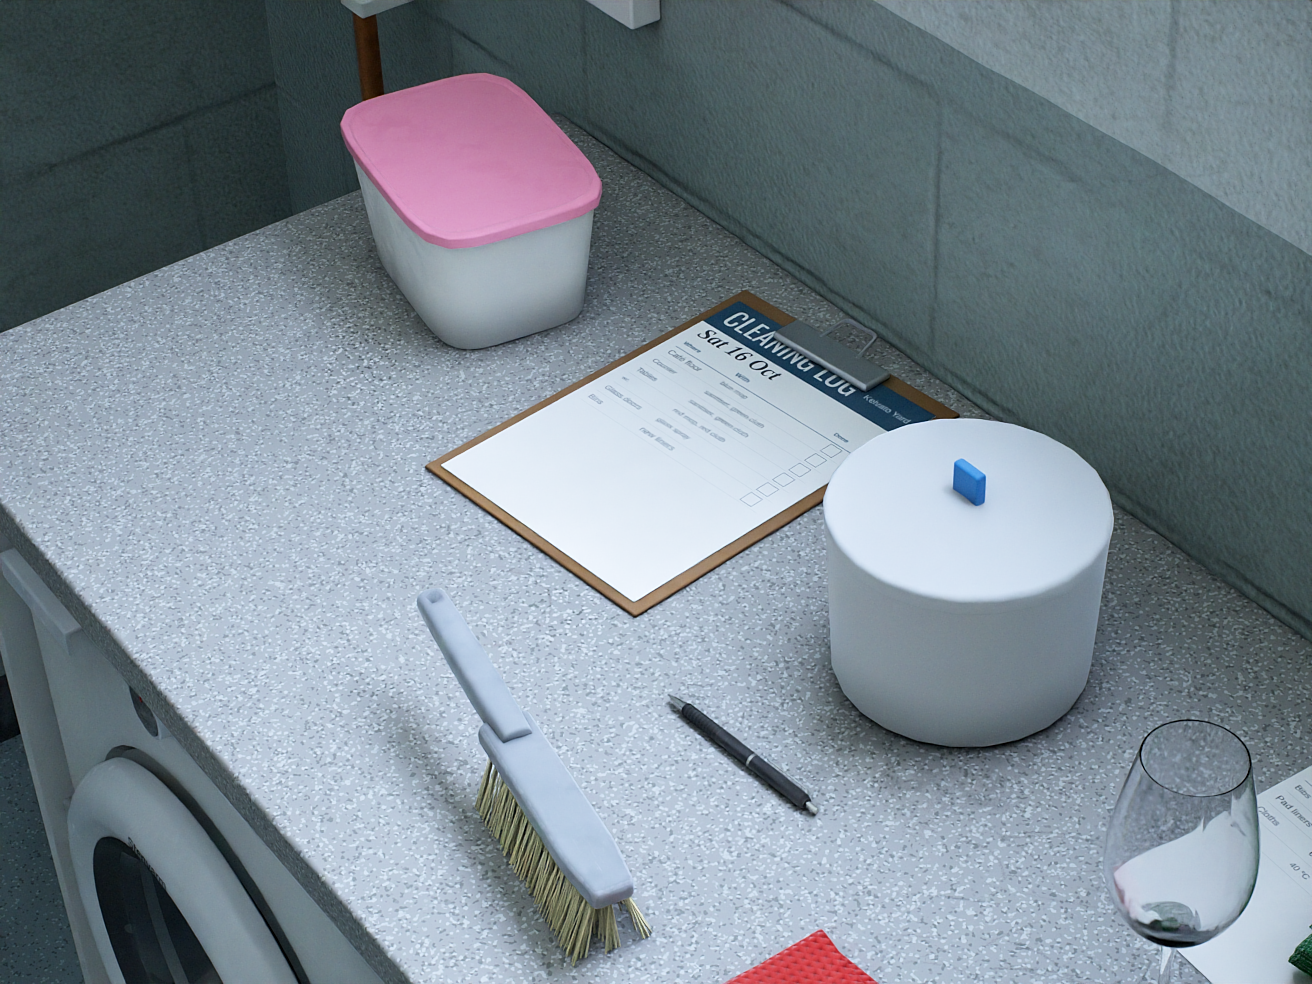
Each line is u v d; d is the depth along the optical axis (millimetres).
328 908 1599
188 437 1938
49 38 2594
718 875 1579
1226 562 1773
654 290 2071
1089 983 1503
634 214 2159
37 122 2634
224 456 1919
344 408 1961
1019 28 1732
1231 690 1692
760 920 1550
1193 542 1795
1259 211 1609
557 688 1713
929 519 1619
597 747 1669
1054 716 1660
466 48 2396
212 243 2845
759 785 1638
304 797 1641
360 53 2396
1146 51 1637
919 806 1619
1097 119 1703
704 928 1546
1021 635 1593
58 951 2753
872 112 1909
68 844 2346
